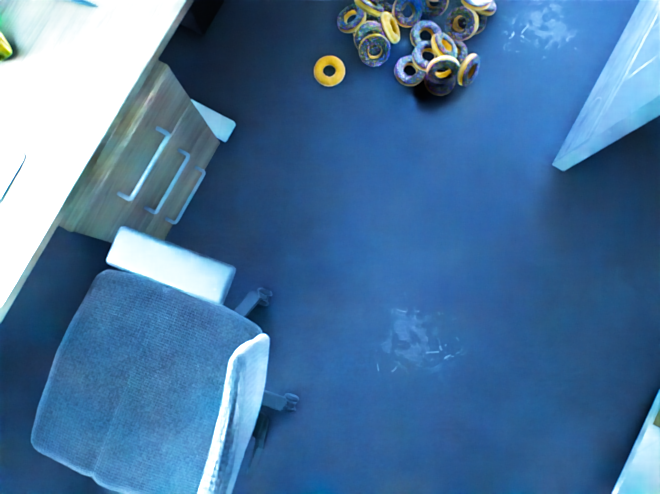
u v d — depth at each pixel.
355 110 1.688
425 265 1.632
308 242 1.640
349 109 1.689
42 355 1.601
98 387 1.134
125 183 1.182
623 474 1.436
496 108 1.689
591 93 1.664
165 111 1.189
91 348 1.143
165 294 1.160
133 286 1.158
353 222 1.647
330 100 1.692
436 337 1.607
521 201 1.655
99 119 0.919
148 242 0.950
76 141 0.914
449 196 1.657
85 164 0.910
